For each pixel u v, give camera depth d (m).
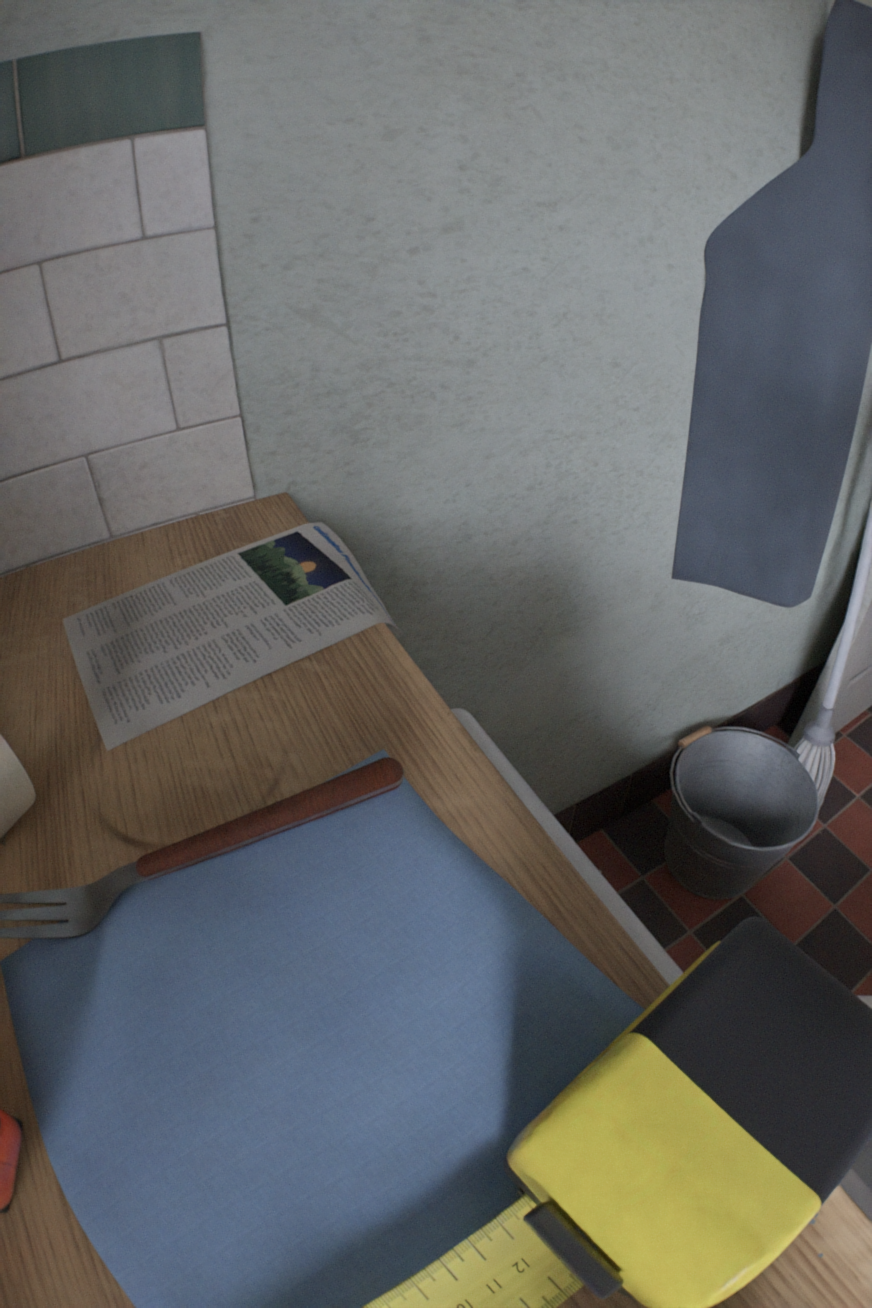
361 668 0.339
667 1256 0.084
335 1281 0.124
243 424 0.474
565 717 0.976
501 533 0.690
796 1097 0.100
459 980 0.206
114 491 0.438
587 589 0.824
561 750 1.029
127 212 0.328
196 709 0.310
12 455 0.377
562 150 0.458
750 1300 0.115
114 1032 0.178
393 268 0.459
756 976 0.124
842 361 0.636
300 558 0.428
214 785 0.272
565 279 0.542
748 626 1.148
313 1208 0.141
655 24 0.406
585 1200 0.097
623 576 0.850
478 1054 0.185
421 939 0.218
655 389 0.682
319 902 0.228
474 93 0.393
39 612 0.377
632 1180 0.094
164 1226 0.129
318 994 0.199
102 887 0.219
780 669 1.368
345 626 0.367
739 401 0.726
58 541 0.432
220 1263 0.123
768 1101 0.100
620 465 0.725
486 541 0.685
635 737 1.149
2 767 0.204
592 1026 0.192
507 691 0.859
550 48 0.390
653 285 0.594
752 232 0.589
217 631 0.362
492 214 0.469
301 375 0.475
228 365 0.433
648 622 0.948
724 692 1.258
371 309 0.472
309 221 0.403
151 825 0.252
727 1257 0.079
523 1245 0.127
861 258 0.568
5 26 0.206
